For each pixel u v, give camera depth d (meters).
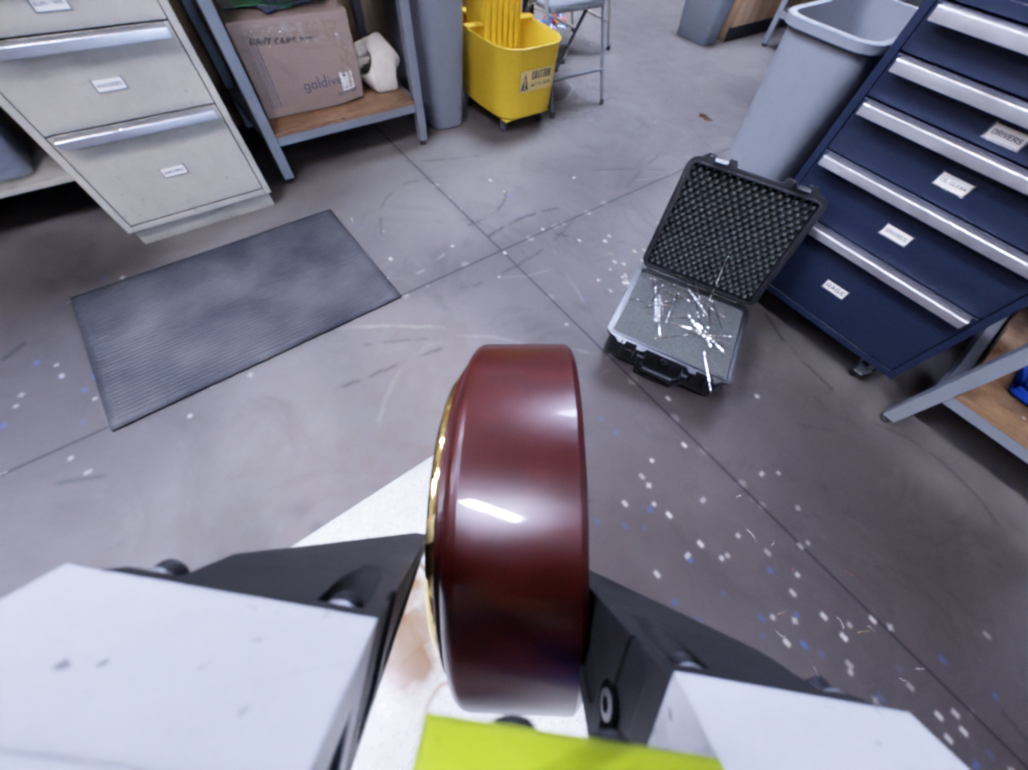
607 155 1.978
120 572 0.053
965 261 0.926
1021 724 0.855
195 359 1.155
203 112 1.191
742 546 1.008
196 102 1.187
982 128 0.807
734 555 0.995
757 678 0.064
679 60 2.732
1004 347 1.167
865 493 1.115
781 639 0.904
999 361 0.954
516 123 2.074
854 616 0.942
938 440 1.231
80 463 0.982
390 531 0.271
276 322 1.250
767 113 1.135
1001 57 0.747
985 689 0.885
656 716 0.058
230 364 1.156
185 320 1.225
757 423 1.209
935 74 0.801
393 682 0.227
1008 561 1.045
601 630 0.084
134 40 1.008
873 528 1.062
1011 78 0.750
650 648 0.067
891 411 1.212
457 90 1.862
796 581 0.974
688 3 2.826
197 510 0.947
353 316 1.288
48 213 1.436
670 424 1.181
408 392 1.166
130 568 0.054
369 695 0.071
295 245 1.441
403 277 1.413
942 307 0.978
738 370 1.313
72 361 1.129
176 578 0.055
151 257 1.364
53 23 0.934
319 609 0.052
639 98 2.358
